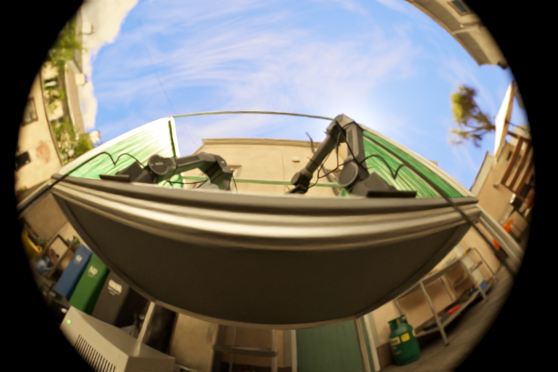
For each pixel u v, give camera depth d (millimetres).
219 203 159
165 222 136
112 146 446
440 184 338
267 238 140
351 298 376
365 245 152
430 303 727
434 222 144
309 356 901
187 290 347
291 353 942
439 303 959
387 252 225
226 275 252
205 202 158
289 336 1124
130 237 219
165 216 141
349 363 748
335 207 162
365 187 274
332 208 161
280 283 265
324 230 145
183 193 164
